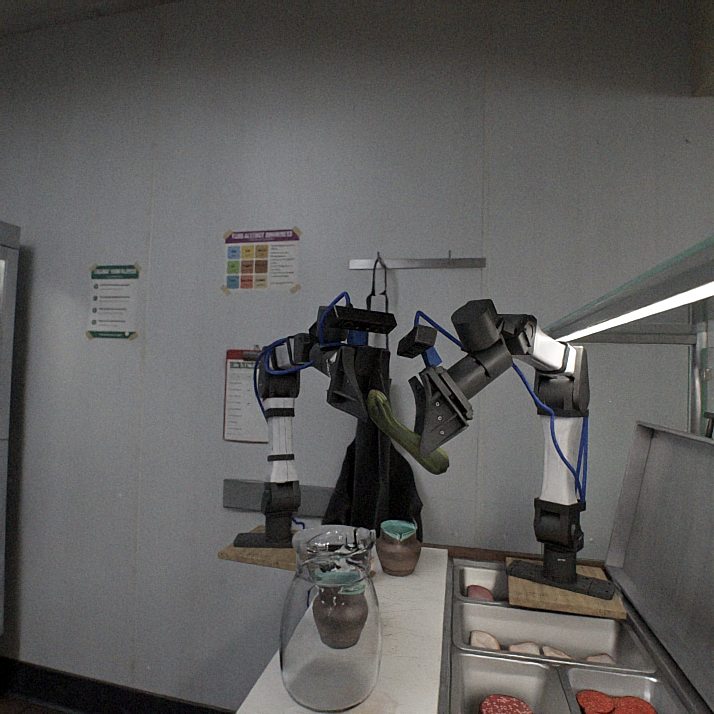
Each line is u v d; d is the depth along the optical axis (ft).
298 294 5.225
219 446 5.363
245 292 5.365
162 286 5.604
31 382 5.978
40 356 5.961
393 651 2.302
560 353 2.840
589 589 2.847
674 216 4.427
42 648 5.804
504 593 3.491
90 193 5.888
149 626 5.478
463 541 4.742
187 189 5.582
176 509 5.454
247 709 1.857
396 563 3.139
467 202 4.861
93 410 5.752
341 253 5.135
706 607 2.308
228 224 5.445
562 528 2.882
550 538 2.949
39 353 5.966
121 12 5.916
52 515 5.833
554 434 2.888
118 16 5.915
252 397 5.267
